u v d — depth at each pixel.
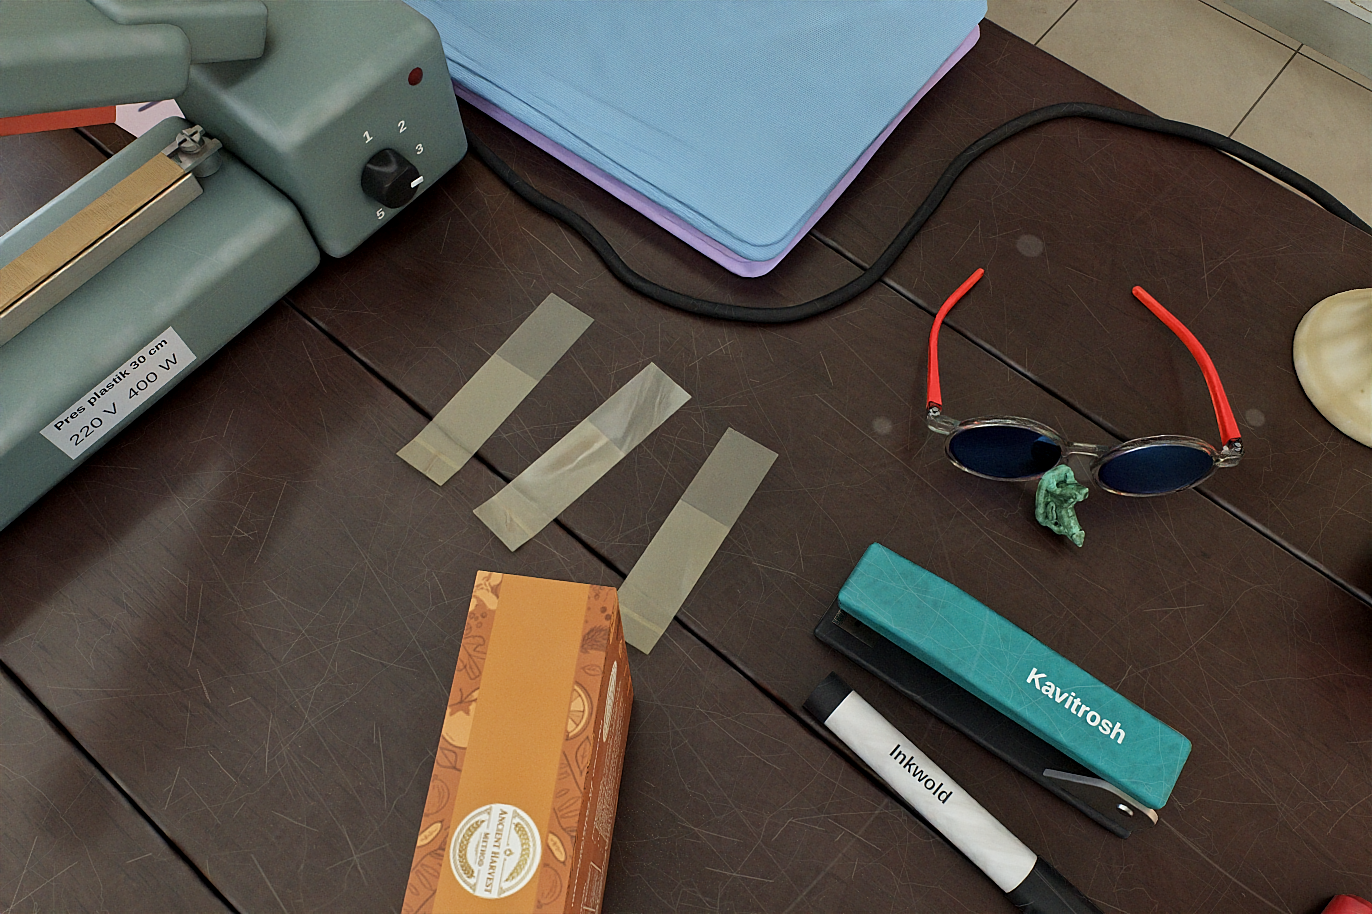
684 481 0.421
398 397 0.435
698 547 0.408
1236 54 1.507
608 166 0.464
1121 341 0.452
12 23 0.318
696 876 0.358
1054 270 0.468
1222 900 0.358
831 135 0.470
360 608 0.396
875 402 0.438
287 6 0.411
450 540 0.408
